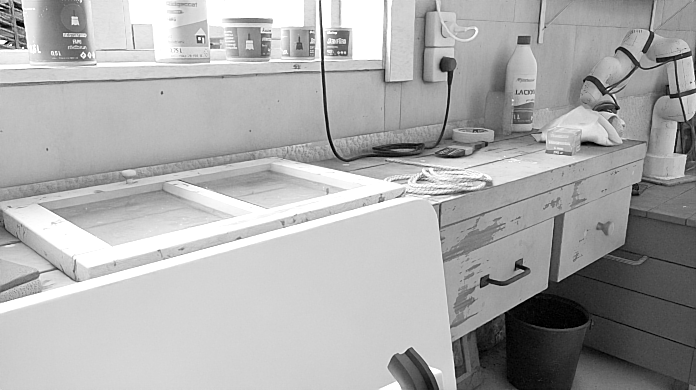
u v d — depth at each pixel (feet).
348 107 4.301
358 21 4.547
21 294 1.823
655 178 6.686
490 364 6.196
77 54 2.985
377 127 4.560
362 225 2.498
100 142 3.087
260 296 2.141
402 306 2.674
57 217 2.455
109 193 2.901
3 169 2.791
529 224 3.838
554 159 4.235
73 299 1.696
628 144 4.879
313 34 4.088
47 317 1.649
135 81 3.156
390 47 4.403
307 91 4.002
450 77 4.764
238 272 2.077
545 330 5.334
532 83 5.402
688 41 9.122
